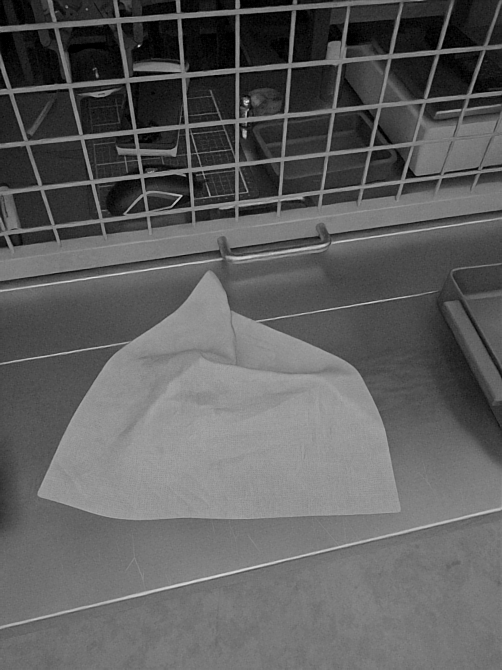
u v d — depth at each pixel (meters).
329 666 1.234
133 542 0.457
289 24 1.906
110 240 0.632
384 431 0.523
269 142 0.805
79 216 0.709
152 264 0.658
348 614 1.301
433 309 0.623
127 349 0.577
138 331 0.595
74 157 0.788
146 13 1.180
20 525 0.464
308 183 0.731
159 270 0.652
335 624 1.287
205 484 0.487
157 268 0.655
